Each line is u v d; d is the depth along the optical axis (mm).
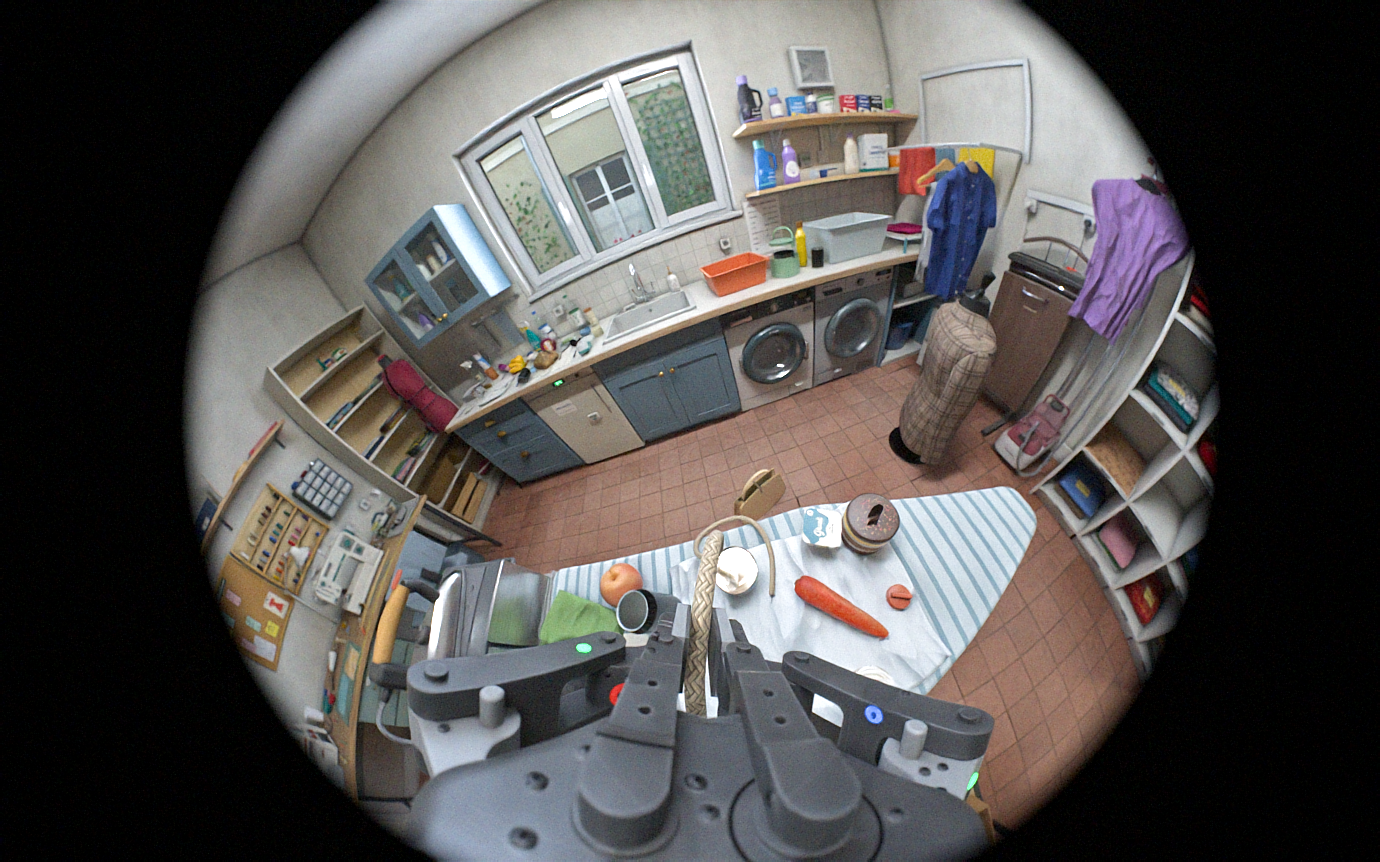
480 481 1987
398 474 1281
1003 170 621
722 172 1331
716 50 770
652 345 1370
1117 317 322
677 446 1871
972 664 531
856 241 1189
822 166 1275
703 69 845
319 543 670
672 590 414
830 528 367
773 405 1870
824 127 1101
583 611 407
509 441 1642
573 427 1666
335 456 943
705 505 1467
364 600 666
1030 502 798
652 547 1369
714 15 614
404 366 1222
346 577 766
